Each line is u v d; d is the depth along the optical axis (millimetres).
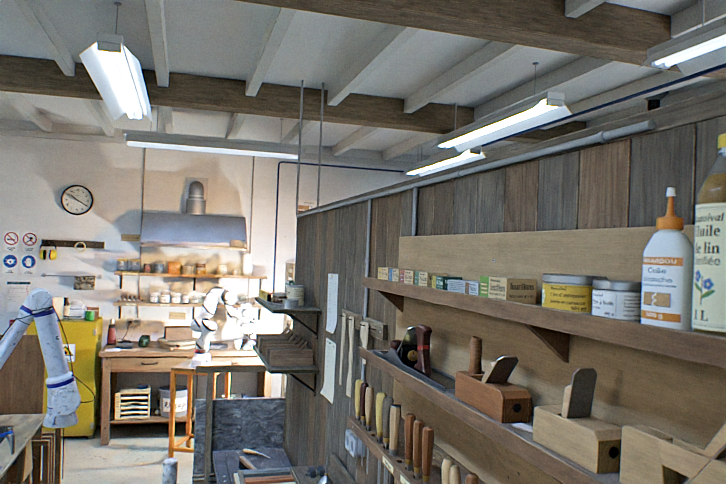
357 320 2543
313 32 3186
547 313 972
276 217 6439
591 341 1059
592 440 908
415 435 1409
